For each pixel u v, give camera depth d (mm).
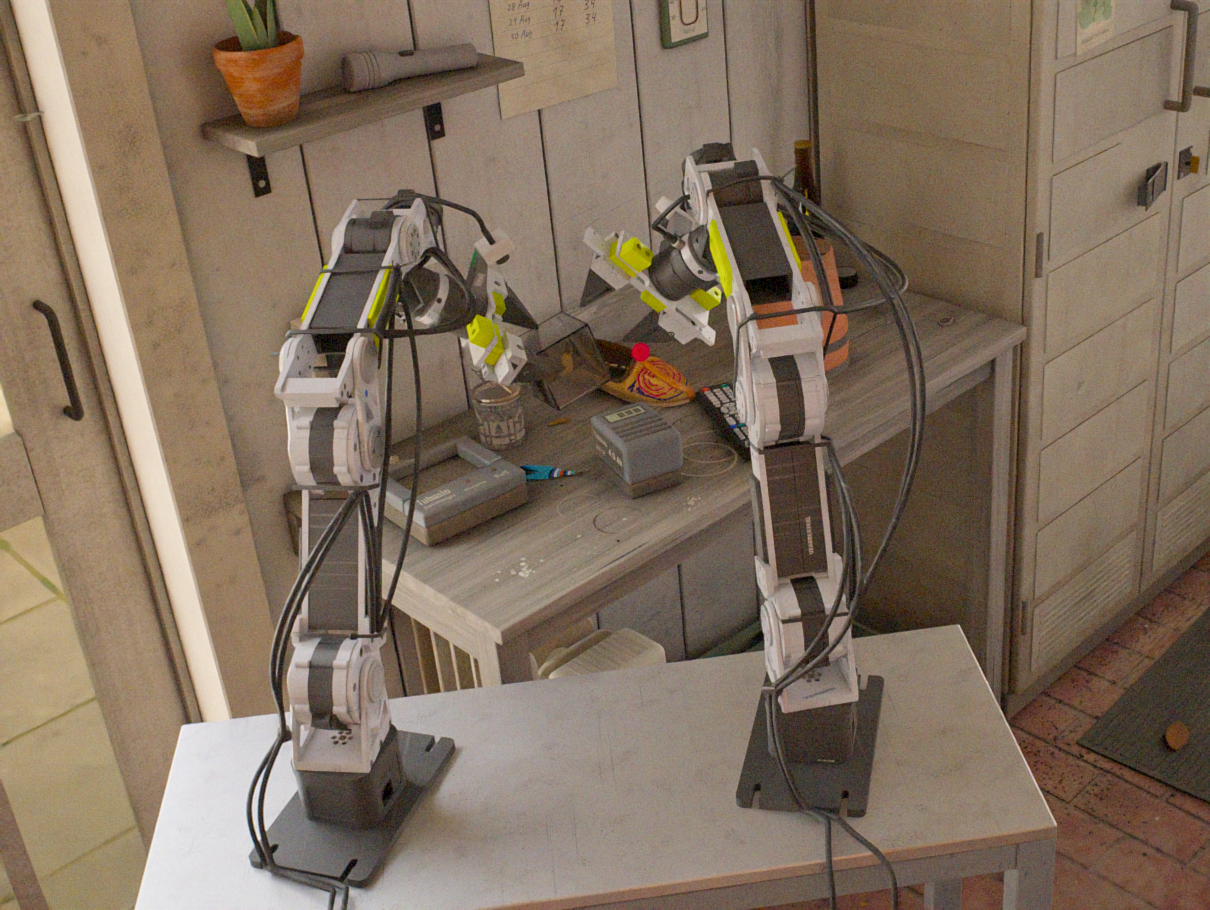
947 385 2218
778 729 1462
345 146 1901
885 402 2090
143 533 1941
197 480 1860
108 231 1690
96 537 1914
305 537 1478
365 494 1444
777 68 2412
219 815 1531
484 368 1683
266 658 2010
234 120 1759
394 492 1867
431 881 1429
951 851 1432
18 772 2748
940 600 2688
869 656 1689
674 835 1461
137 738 2041
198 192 1780
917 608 2740
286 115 1724
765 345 1396
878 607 2822
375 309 1488
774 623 1486
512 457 2027
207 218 1798
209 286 1825
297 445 1447
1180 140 2483
